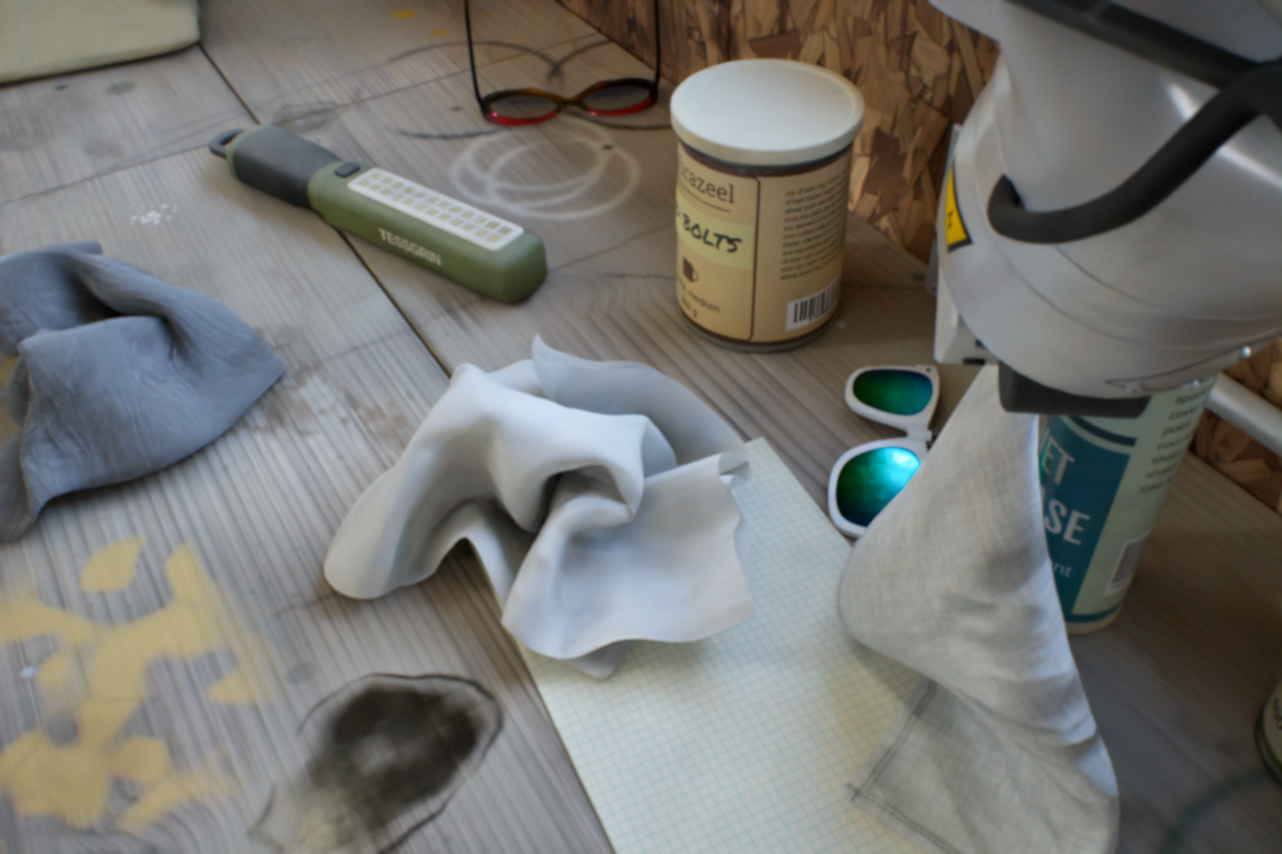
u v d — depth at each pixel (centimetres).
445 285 72.5
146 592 54.8
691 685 49.8
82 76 96.3
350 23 102.6
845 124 58.7
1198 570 53.8
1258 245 14.3
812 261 62.9
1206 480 58.0
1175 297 16.2
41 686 51.0
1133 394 23.7
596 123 87.5
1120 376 21.6
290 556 56.2
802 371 65.3
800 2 74.5
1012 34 14.0
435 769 47.3
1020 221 16.0
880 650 47.2
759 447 60.6
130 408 58.4
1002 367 29.2
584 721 48.6
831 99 61.1
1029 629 38.6
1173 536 55.4
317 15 104.1
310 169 76.9
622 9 95.7
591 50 97.0
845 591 48.6
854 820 45.0
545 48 97.8
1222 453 58.5
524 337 68.4
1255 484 57.4
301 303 71.6
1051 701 39.3
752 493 58.2
